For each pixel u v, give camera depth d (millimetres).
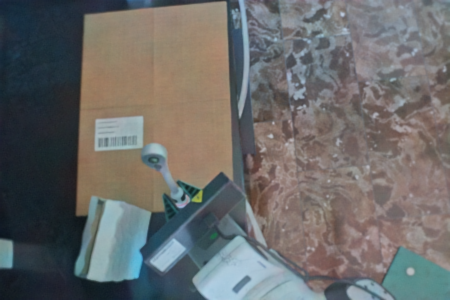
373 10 1554
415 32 1523
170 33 839
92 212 617
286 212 1431
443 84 1475
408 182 1417
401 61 1505
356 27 1545
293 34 1560
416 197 1405
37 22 876
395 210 1402
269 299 501
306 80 1520
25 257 776
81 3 876
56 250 774
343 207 1418
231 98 805
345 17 1557
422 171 1420
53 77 846
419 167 1424
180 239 543
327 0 1577
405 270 1349
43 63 854
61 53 856
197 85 812
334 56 1529
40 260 772
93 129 811
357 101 1488
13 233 787
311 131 1480
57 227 782
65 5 878
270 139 1487
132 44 841
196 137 791
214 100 803
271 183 1455
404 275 1346
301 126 1487
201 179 774
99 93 826
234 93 807
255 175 1465
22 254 777
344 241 1395
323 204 1426
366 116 1475
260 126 1499
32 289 763
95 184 789
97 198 622
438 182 1408
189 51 828
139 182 783
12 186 806
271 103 1513
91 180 791
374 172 1433
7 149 823
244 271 497
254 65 1548
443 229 1376
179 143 791
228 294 501
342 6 1567
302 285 525
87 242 611
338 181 1437
